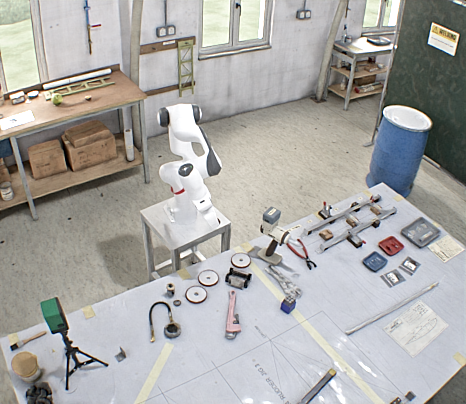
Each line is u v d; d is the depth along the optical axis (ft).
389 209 8.257
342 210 8.179
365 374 5.385
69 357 4.899
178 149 7.236
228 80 15.063
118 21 11.592
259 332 5.952
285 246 7.358
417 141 11.221
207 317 6.128
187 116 6.389
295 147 14.532
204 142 6.143
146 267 10.035
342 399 5.084
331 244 7.316
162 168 7.356
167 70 13.489
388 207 8.306
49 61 11.102
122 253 10.346
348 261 7.115
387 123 11.498
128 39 12.112
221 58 14.354
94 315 6.008
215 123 15.595
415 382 5.230
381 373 5.386
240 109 16.152
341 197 12.472
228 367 5.474
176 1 12.207
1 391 7.012
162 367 5.415
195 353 5.628
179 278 6.695
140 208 11.711
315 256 7.191
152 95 13.723
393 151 11.588
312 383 5.294
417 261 7.132
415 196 12.669
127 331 5.839
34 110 10.126
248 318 6.144
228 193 12.399
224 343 5.782
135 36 11.158
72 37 11.089
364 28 17.521
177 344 5.728
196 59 13.842
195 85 14.425
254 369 5.462
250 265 6.982
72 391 4.969
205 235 7.888
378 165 12.202
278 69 16.026
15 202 10.551
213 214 5.917
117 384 5.142
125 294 6.372
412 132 11.079
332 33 15.423
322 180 13.099
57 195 11.980
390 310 6.225
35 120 9.710
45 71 11.340
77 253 10.240
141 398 5.011
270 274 6.843
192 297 6.370
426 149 12.924
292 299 6.134
